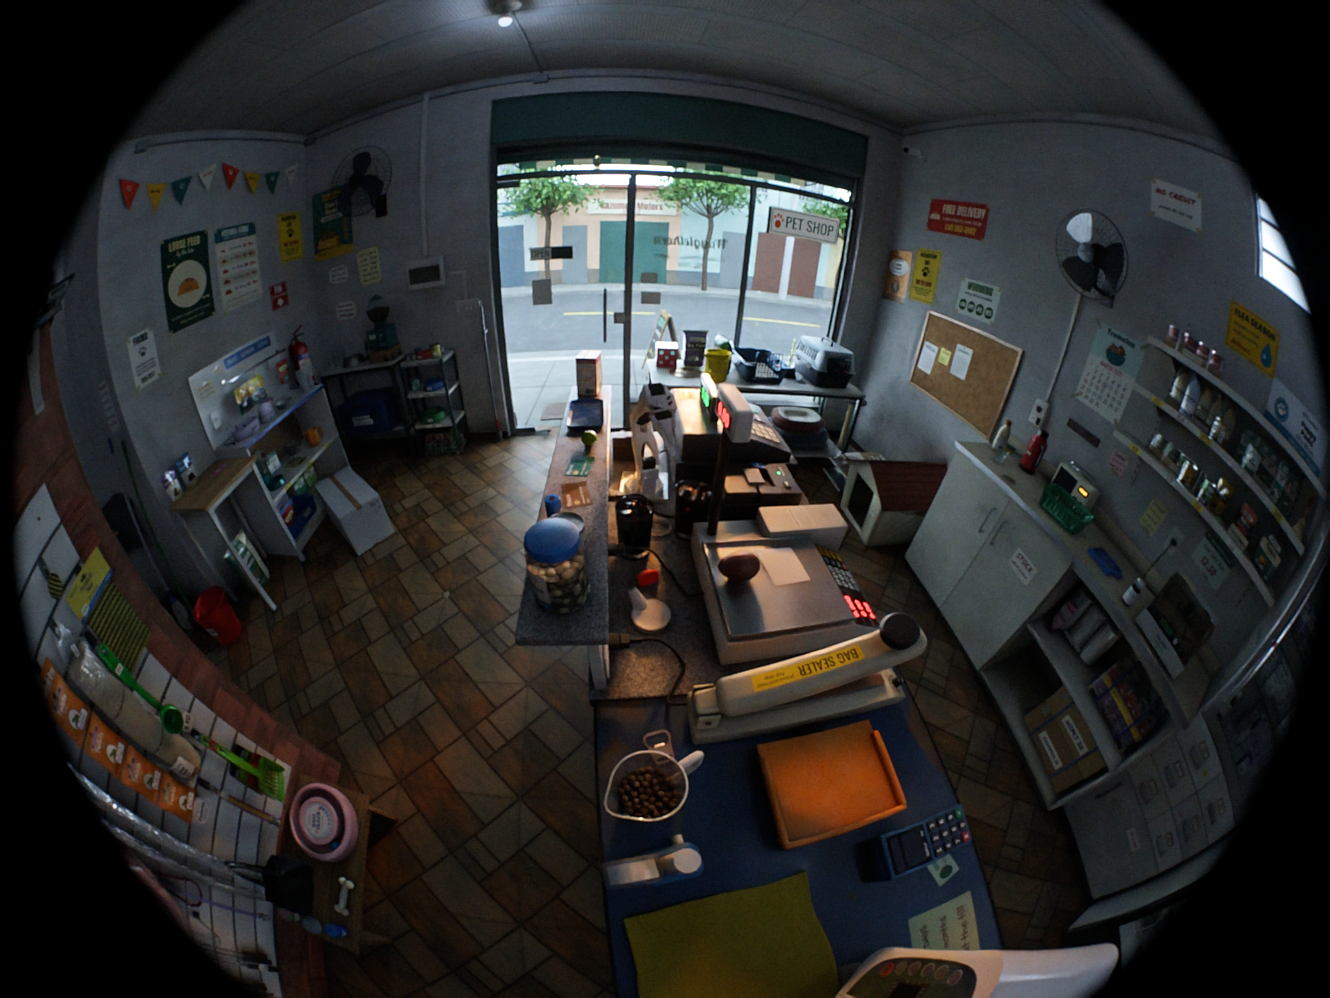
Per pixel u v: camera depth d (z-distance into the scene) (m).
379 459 2.868
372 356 2.388
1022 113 0.887
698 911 0.338
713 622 0.732
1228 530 0.381
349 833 0.629
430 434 2.846
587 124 1.897
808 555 0.806
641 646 0.725
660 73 1.668
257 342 1.605
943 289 2.096
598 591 0.596
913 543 2.074
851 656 0.518
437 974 0.425
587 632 0.533
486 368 2.854
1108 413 1.077
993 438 1.876
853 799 0.449
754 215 2.435
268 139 0.916
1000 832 0.852
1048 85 0.506
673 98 1.831
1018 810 0.905
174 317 0.818
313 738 1.047
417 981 0.364
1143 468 0.903
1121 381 0.973
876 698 0.584
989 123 1.149
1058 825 0.754
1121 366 0.956
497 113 1.720
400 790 1.008
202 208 0.699
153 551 1.037
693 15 0.950
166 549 1.056
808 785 0.476
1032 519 1.245
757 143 2.082
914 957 0.172
